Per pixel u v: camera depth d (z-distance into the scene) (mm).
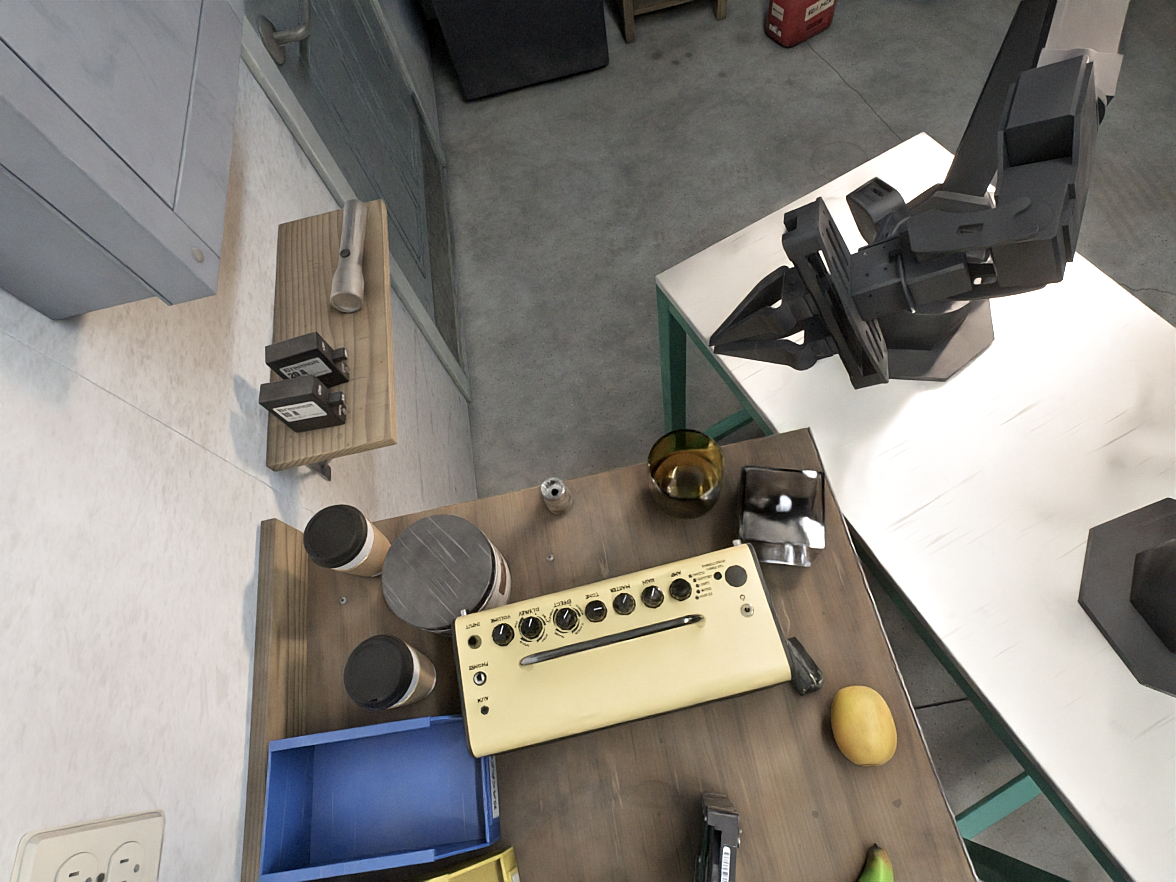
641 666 519
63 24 390
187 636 555
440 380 1607
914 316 738
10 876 381
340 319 806
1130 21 2099
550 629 542
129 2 459
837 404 787
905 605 702
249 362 748
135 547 519
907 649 1420
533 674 528
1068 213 367
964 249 384
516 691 524
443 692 656
